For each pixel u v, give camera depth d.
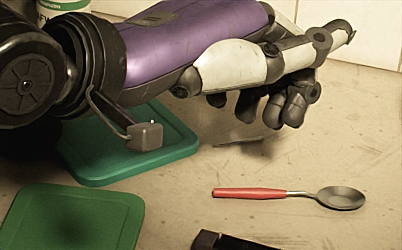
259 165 1.133
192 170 1.109
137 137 0.709
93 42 0.798
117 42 0.820
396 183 1.134
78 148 1.103
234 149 1.155
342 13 1.335
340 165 1.152
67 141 1.112
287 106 1.000
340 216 1.069
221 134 1.178
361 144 1.196
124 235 0.981
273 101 1.023
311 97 1.002
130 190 1.064
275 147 1.168
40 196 1.021
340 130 1.218
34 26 0.757
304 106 0.999
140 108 1.189
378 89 1.316
